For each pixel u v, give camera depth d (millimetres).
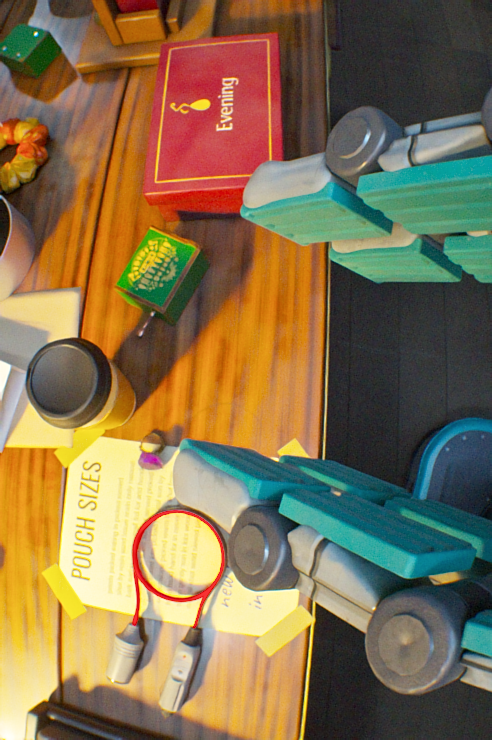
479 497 1087
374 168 90
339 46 1594
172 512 435
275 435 452
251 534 90
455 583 70
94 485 460
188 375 471
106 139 534
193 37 531
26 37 539
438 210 85
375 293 1413
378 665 65
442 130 78
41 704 406
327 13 1634
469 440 1115
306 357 462
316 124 508
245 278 483
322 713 1204
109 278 499
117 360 481
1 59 559
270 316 473
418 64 1553
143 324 485
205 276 487
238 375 466
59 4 601
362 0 1641
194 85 462
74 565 447
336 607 80
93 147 534
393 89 1541
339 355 1391
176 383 470
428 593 63
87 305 496
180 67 469
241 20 552
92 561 447
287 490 98
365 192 89
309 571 81
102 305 494
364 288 1419
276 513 90
